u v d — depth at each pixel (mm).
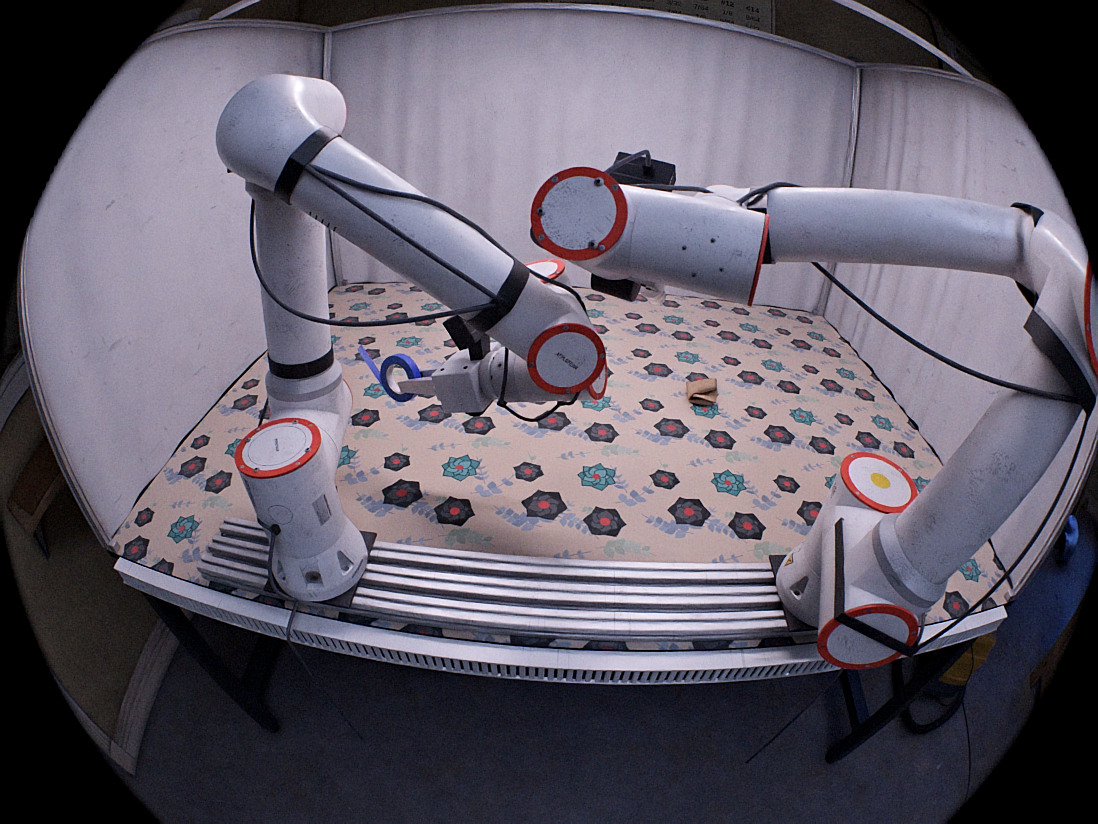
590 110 1356
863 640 421
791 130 1312
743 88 1256
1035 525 602
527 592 666
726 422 1069
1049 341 235
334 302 1566
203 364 999
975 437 332
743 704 1328
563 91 1324
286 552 580
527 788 1120
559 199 383
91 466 625
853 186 1353
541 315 489
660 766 1175
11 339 1848
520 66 1276
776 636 629
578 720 1306
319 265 561
